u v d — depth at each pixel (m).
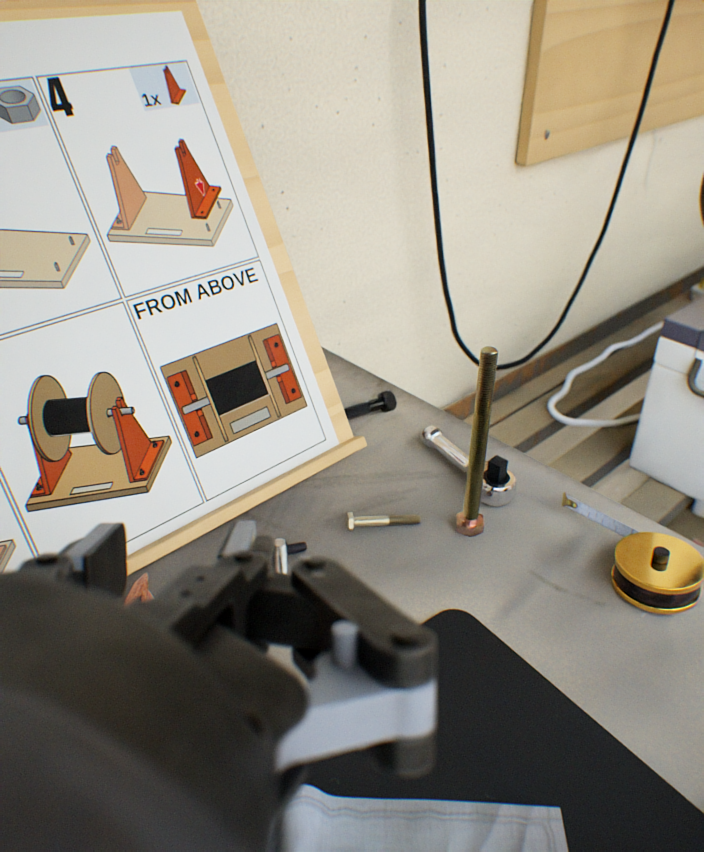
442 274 0.789
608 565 0.454
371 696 0.136
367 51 0.642
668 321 0.771
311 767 0.338
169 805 0.054
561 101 0.834
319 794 0.317
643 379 1.387
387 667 0.138
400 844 0.309
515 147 0.839
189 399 0.467
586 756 0.344
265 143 0.607
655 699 0.375
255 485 0.491
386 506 0.498
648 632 0.411
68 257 0.429
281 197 0.640
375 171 0.704
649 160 1.068
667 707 0.371
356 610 0.157
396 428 0.576
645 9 0.878
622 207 1.068
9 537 0.399
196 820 0.055
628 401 1.378
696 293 1.258
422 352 0.871
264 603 0.184
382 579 0.442
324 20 0.599
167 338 0.461
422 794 0.328
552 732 0.354
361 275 0.747
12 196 0.413
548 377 1.051
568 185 0.946
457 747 0.347
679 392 0.792
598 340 1.145
